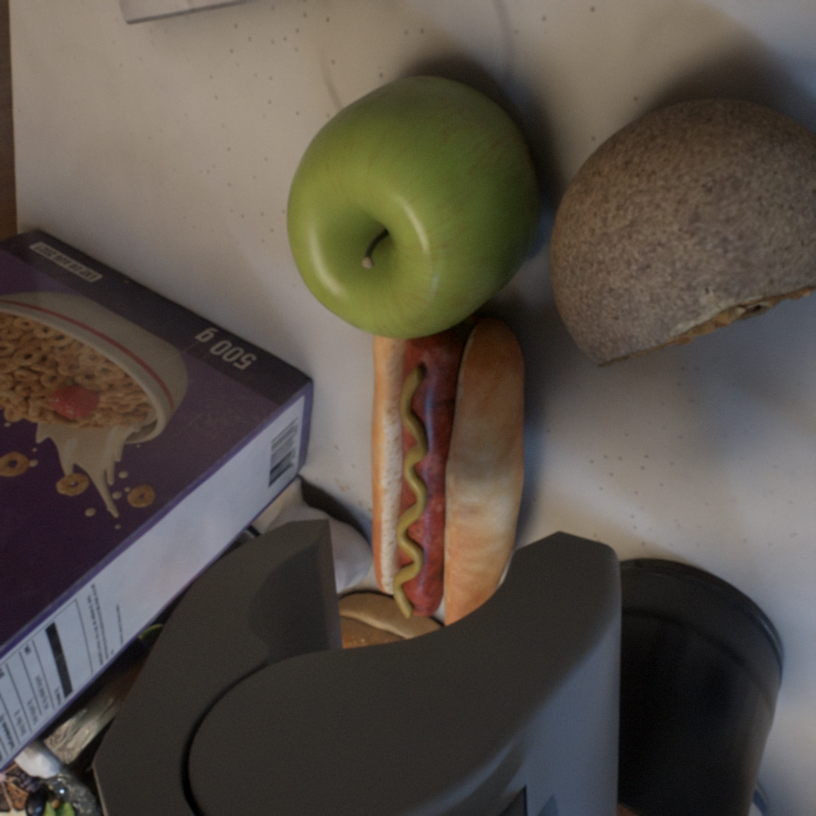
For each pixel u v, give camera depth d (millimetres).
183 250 351
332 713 122
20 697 250
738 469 263
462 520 282
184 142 315
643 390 266
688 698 253
